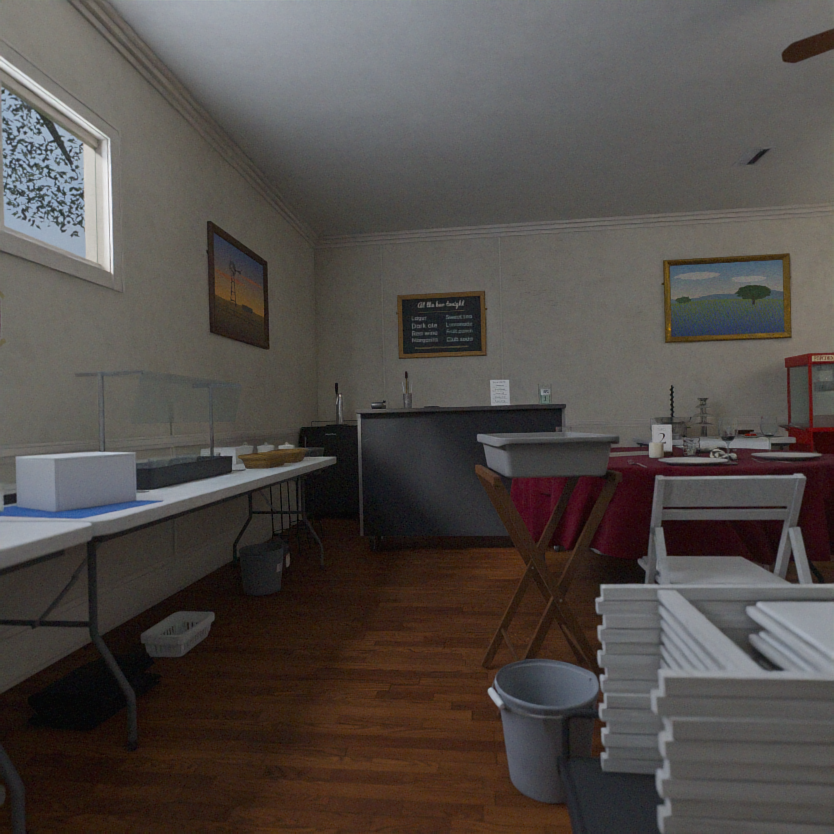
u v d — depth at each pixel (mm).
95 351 2664
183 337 3459
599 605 1215
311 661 2292
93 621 1706
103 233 2787
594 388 5897
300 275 5765
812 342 5641
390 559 3928
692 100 3669
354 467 5479
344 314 6218
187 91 3416
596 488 2385
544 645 2393
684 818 796
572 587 3187
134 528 1706
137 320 2998
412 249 6126
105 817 1408
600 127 3985
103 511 1629
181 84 3348
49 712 1833
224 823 1376
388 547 4298
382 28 2920
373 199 5183
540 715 1396
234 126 3848
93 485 1733
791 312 5664
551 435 2257
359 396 6198
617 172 4735
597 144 4235
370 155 4319
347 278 6213
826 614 1070
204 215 3765
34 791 1515
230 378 4093
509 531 2207
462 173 4679
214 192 3917
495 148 4257
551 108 3722
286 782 1527
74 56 2574
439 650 2369
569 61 3232
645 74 3374
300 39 2989
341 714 1873
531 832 1321
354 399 6205
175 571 3280
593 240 5896
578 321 5915
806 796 772
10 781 1275
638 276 5842
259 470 2922
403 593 3155
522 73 3334
